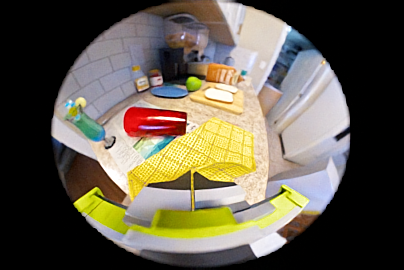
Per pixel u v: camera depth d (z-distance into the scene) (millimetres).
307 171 367
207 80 451
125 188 99
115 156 132
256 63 762
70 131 87
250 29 369
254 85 1057
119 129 179
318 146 507
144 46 195
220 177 114
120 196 568
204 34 407
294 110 955
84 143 150
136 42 150
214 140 182
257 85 1033
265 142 199
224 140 186
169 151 137
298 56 516
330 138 325
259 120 260
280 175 759
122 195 585
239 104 280
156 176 123
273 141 1358
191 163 132
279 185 573
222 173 112
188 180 71
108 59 115
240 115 262
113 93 221
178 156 134
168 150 138
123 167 123
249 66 844
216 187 57
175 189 53
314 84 442
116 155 134
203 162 138
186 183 64
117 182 101
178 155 135
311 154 655
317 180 211
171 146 141
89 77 94
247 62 806
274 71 1484
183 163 132
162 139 177
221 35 383
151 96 300
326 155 458
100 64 101
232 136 197
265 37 383
